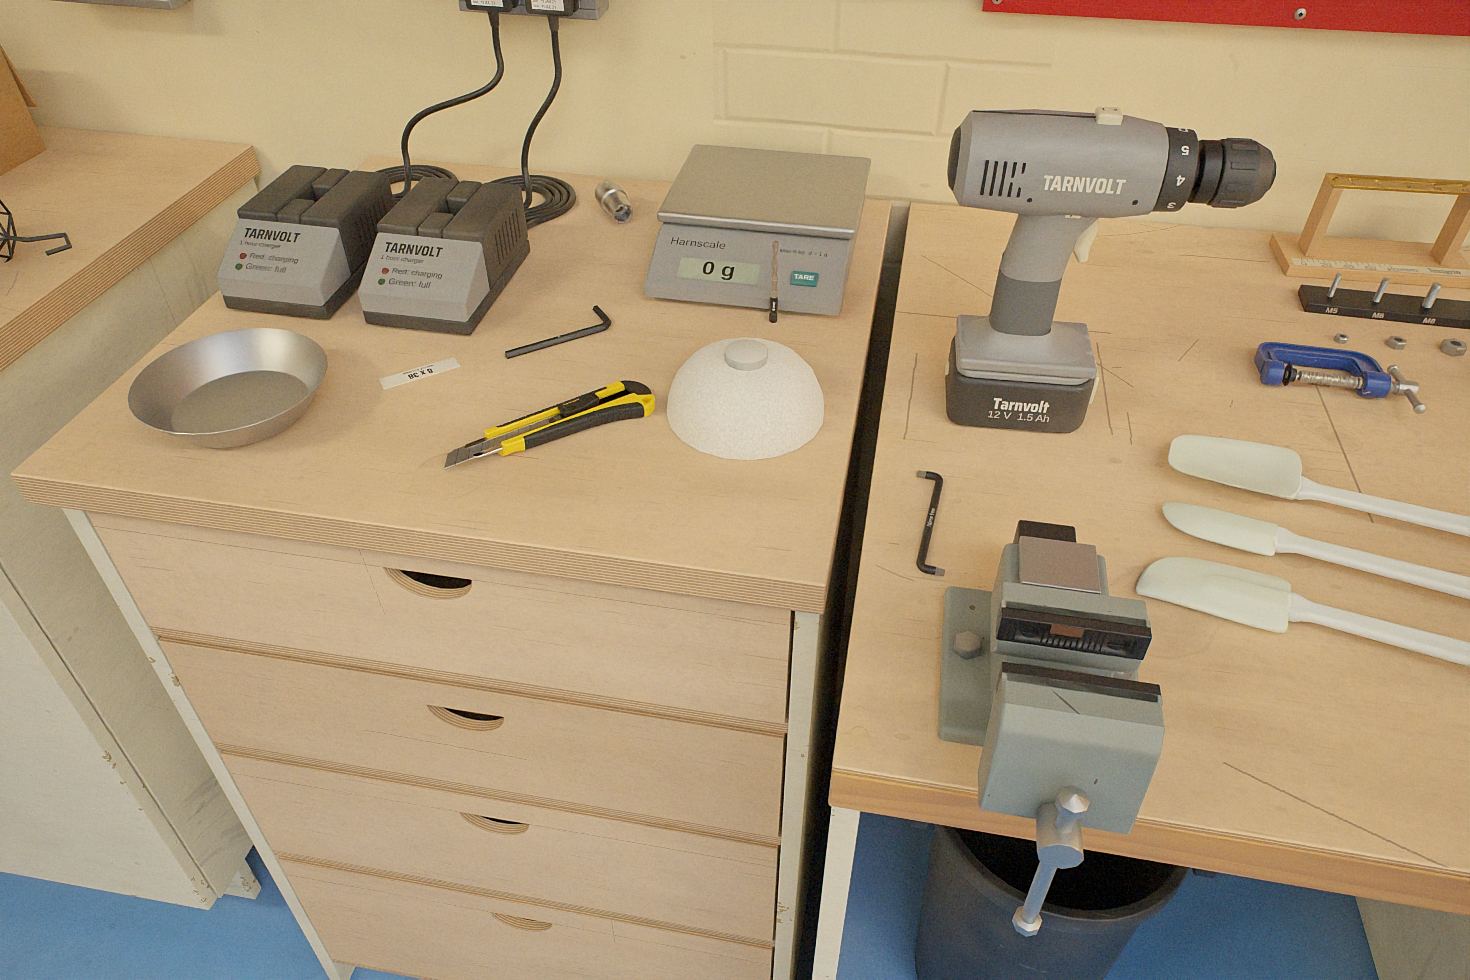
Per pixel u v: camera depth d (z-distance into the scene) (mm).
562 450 792
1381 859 541
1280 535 706
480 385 857
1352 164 1022
